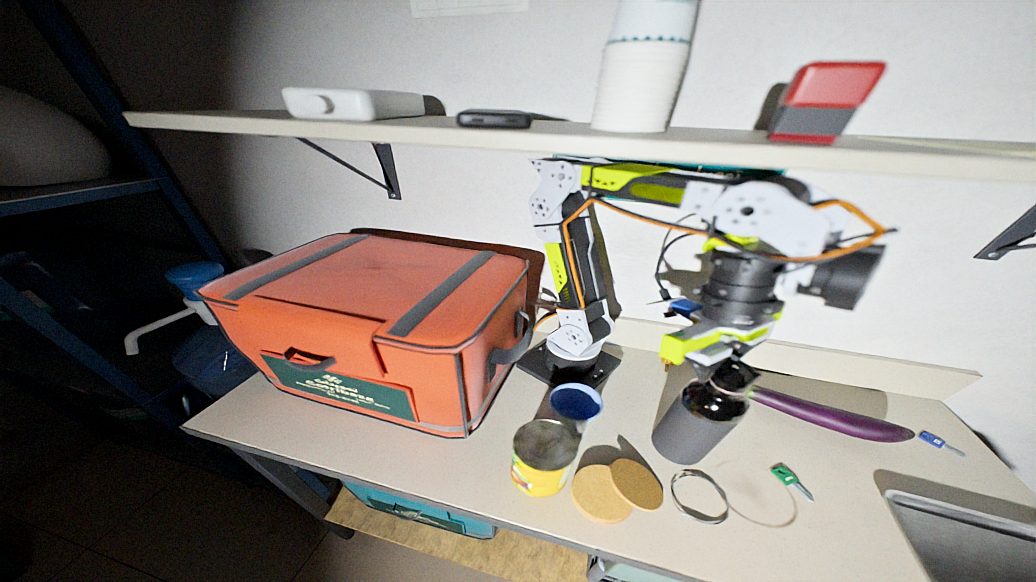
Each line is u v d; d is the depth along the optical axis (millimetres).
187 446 1200
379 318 388
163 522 1044
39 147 585
